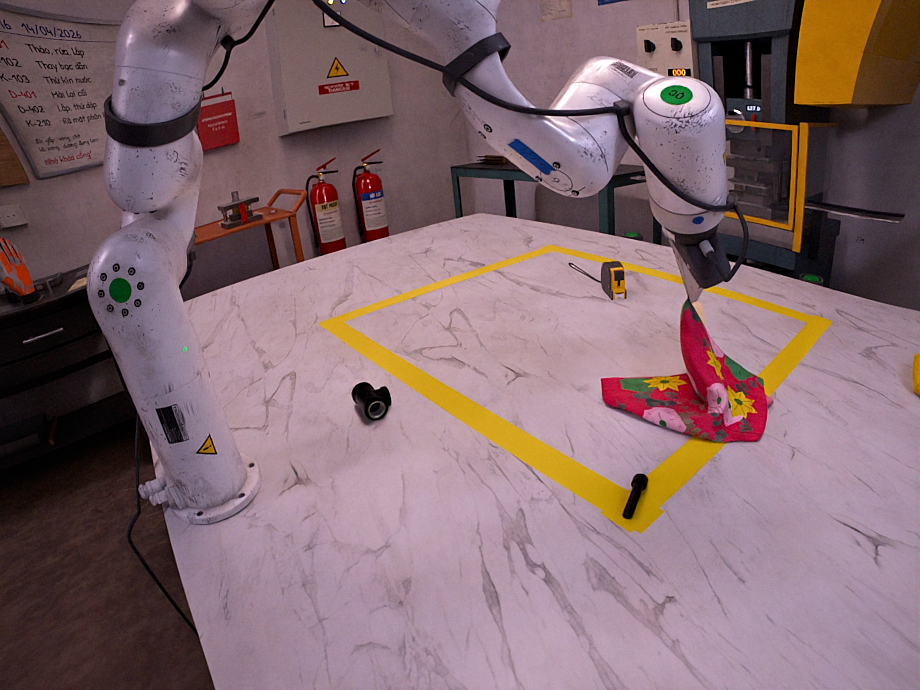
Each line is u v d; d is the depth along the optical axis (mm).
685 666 286
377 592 390
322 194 2351
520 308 920
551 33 2094
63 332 1384
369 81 2263
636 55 1797
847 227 1366
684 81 328
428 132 2762
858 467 424
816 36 749
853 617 289
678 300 883
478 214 1739
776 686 258
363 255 1395
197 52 338
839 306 787
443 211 2998
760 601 319
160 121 338
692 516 423
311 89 2106
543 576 390
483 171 2069
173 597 1152
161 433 434
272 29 1930
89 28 1567
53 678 943
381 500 498
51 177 1646
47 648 1008
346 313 992
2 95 1489
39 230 1674
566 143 345
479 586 388
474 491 499
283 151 2306
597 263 1118
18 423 1712
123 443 1911
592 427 573
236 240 2308
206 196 2141
